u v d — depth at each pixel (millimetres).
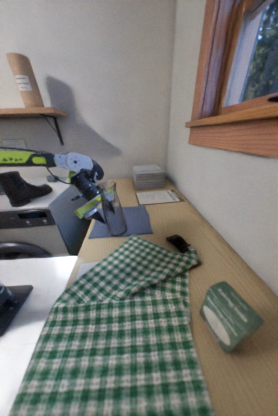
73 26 931
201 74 656
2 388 297
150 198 996
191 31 755
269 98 409
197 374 268
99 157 1366
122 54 1017
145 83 1111
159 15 937
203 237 617
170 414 231
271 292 400
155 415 231
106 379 267
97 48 991
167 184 1263
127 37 976
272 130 358
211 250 548
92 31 949
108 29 950
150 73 1083
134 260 514
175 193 1040
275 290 399
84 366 282
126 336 322
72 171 471
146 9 920
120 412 234
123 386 259
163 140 1336
